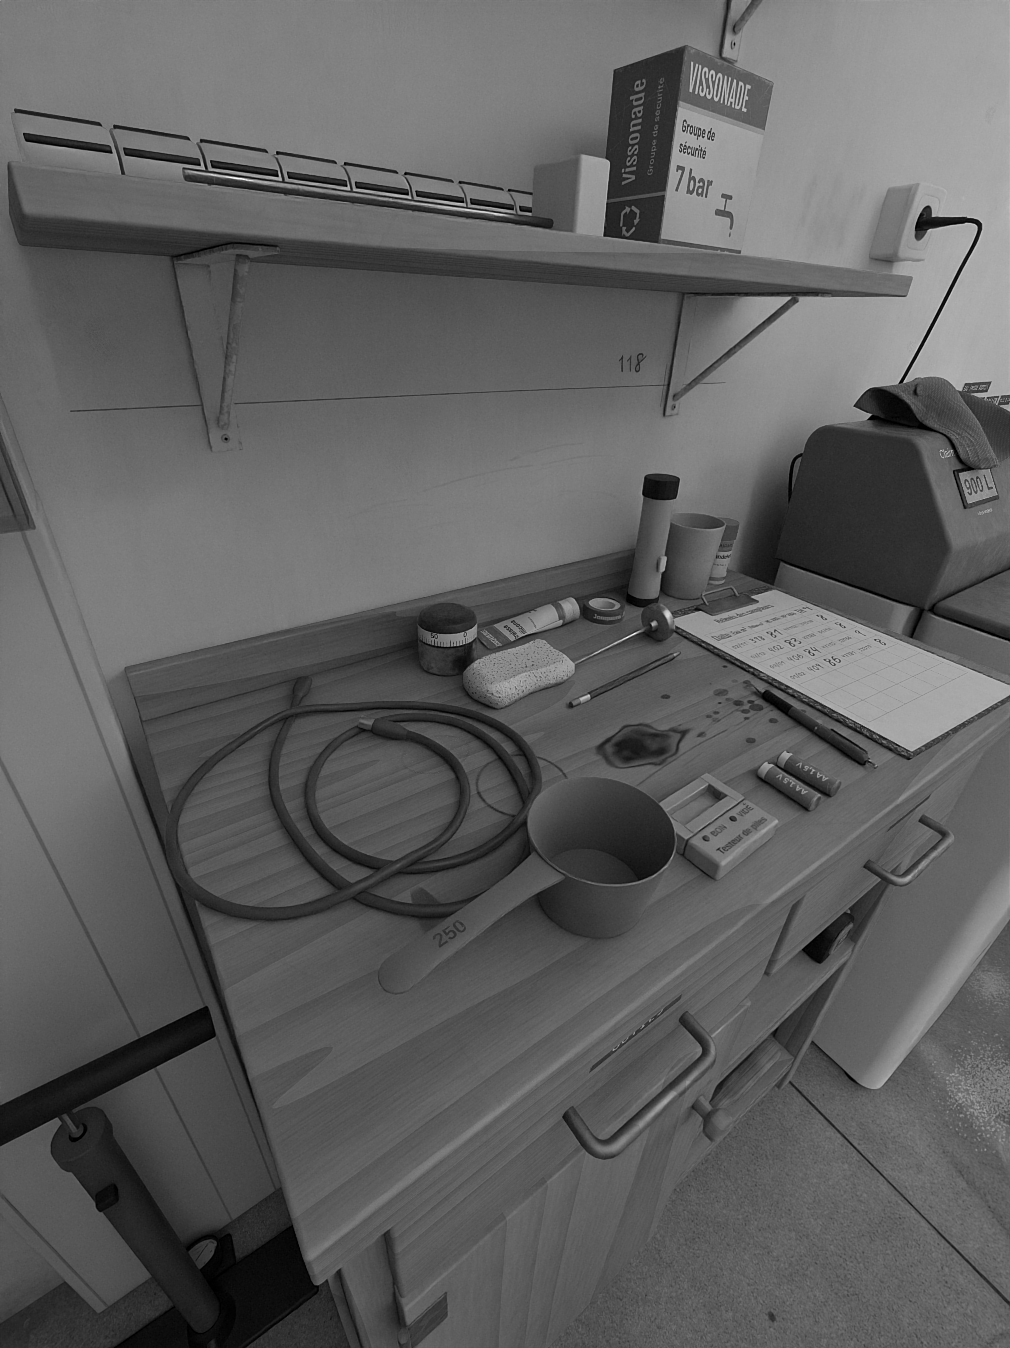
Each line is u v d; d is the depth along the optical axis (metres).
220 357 0.464
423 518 0.633
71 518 0.459
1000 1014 1.202
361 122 0.454
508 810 0.457
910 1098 1.066
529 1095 0.297
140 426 0.458
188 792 0.455
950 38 0.763
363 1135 0.274
